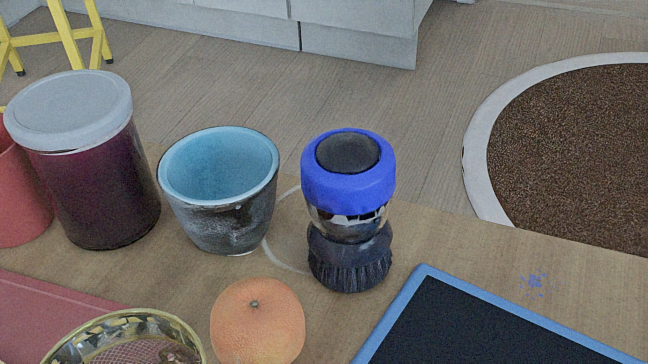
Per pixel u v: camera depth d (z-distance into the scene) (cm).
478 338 39.7
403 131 177.8
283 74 202.4
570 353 38.7
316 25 203.3
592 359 38.4
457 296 42.2
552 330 40.0
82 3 235.9
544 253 46.4
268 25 210.5
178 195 41.8
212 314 38.6
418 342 39.7
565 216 150.3
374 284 44.0
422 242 47.7
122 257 47.8
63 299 44.3
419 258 46.5
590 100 184.4
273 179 43.1
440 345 39.5
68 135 39.9
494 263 45.9
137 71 207.2
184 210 42.3
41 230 49.7
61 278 46.6
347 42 203.2
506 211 152.2
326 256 42.0
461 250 46.9
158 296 44.9
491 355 38.8
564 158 165.9
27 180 46.7
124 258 47.7
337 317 43.0
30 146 40.3
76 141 40.2
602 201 153.6
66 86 44.1
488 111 182.1
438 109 184.9
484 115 180.8
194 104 191.9
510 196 156.2
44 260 47.9
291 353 38.3
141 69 208.1
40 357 40.9
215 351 38.6
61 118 41.3
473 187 158.7
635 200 153.4
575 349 38.9
